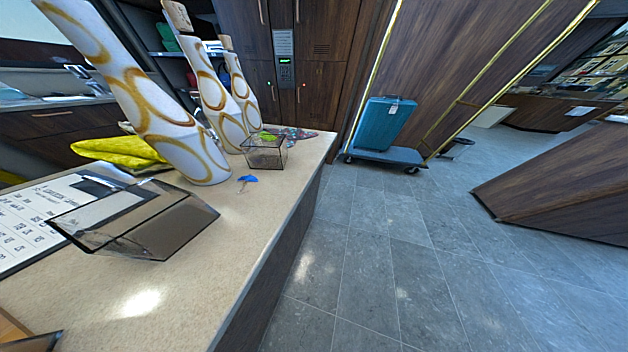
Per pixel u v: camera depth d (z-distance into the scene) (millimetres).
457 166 1906
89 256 152
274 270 400
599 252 974
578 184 814
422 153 1918
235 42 1111
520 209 1020
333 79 1118
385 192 1415
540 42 999
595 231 936
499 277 827
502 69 1145
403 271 835
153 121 156
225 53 332
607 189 733
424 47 1172
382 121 1367
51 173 1173
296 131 447
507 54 1080
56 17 99
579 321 683
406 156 1644
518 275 839
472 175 1732
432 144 1783
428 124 1617
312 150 390
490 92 1269
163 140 169
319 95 1243
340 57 1001
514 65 1112
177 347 104
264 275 310
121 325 112
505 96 4114
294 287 754
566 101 2890
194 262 151
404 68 1306
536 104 3318
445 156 2009
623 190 704
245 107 420
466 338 625
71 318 114
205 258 155
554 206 889
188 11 1247
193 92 324
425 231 1063
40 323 112
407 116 1267
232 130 301
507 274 841
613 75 2592
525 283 806
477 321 670
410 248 951
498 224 1139
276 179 276
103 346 103
